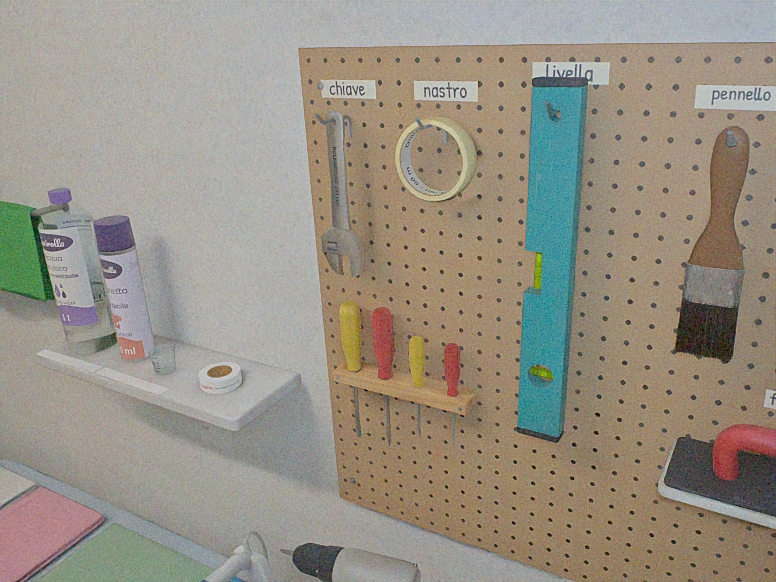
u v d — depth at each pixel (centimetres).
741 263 64.3
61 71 112.3
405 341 92.9
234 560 112.8
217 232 107.0
